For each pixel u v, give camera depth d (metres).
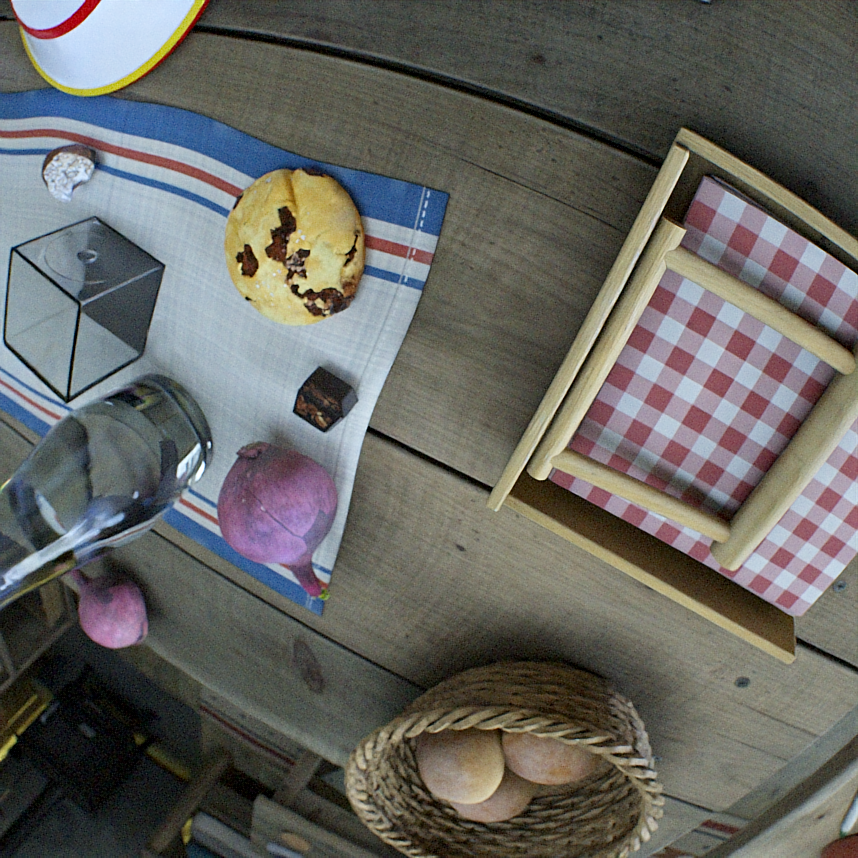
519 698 0.361
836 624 0.316
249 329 0.383
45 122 0.370
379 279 0.334
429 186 0.301
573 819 0.454
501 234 0.299
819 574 0.279
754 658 0.351
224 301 0.381
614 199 0.269
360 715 0.537
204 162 0.339
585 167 0.267
